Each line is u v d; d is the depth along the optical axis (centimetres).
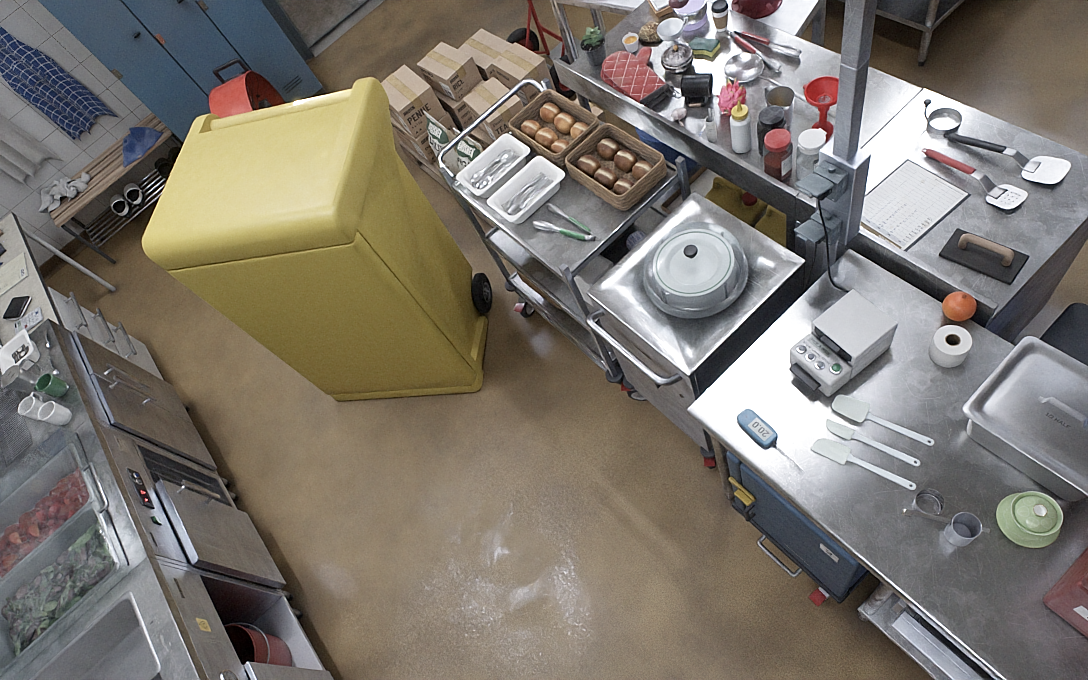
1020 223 192.7
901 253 190.8
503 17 456.9
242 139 252.9
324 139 237.5
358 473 324.6
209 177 247.4
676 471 279.5
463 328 317.9
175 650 207.9
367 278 245.5
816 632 237.8
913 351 183.1
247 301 265.9
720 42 261.5
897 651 228.0
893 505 167.2
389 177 257.5
